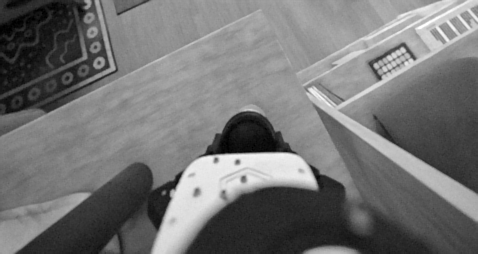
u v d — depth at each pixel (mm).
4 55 1249
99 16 1308
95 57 1226
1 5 1208
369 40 1059
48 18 1316
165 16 1298
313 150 285
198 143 292
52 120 308
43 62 1228
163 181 279
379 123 333
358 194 268
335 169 277
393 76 388
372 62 723
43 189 281
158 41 1249
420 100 325
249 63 324
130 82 321
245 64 324
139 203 249
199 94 312
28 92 1177
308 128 293
